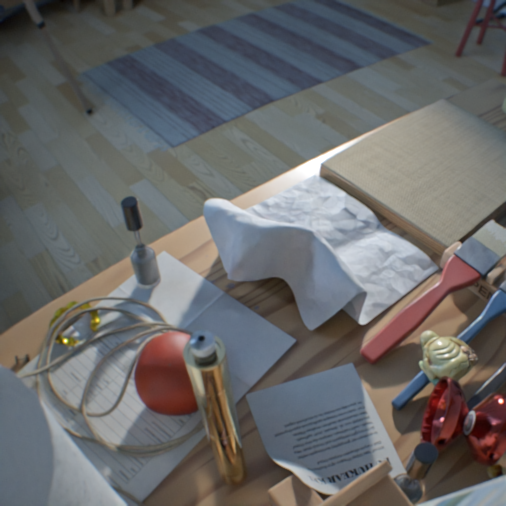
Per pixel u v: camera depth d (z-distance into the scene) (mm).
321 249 457
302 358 464
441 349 439
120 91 1995
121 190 1633
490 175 629
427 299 492
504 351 494
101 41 2288
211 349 257
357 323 494
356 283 446
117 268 501
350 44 2418
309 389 446
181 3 2623
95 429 396
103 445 389
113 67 2117
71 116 1872
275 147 1845
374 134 652
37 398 199
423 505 239
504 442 380
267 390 440
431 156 637
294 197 579
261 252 457
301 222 556
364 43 2443
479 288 522
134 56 2190
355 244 553
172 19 2478
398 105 2112
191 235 538
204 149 1801
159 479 380
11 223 1495
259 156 1805
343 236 554
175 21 2463
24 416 193
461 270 508
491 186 615
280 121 1950
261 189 592
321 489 382
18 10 2494
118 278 493
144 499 369
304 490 370
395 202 576
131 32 2361
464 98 774
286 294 505
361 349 468
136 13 2515
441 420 426
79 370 426
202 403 287
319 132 1929
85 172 1673
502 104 779
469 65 2437
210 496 379
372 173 603
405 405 443
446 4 2951
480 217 578
